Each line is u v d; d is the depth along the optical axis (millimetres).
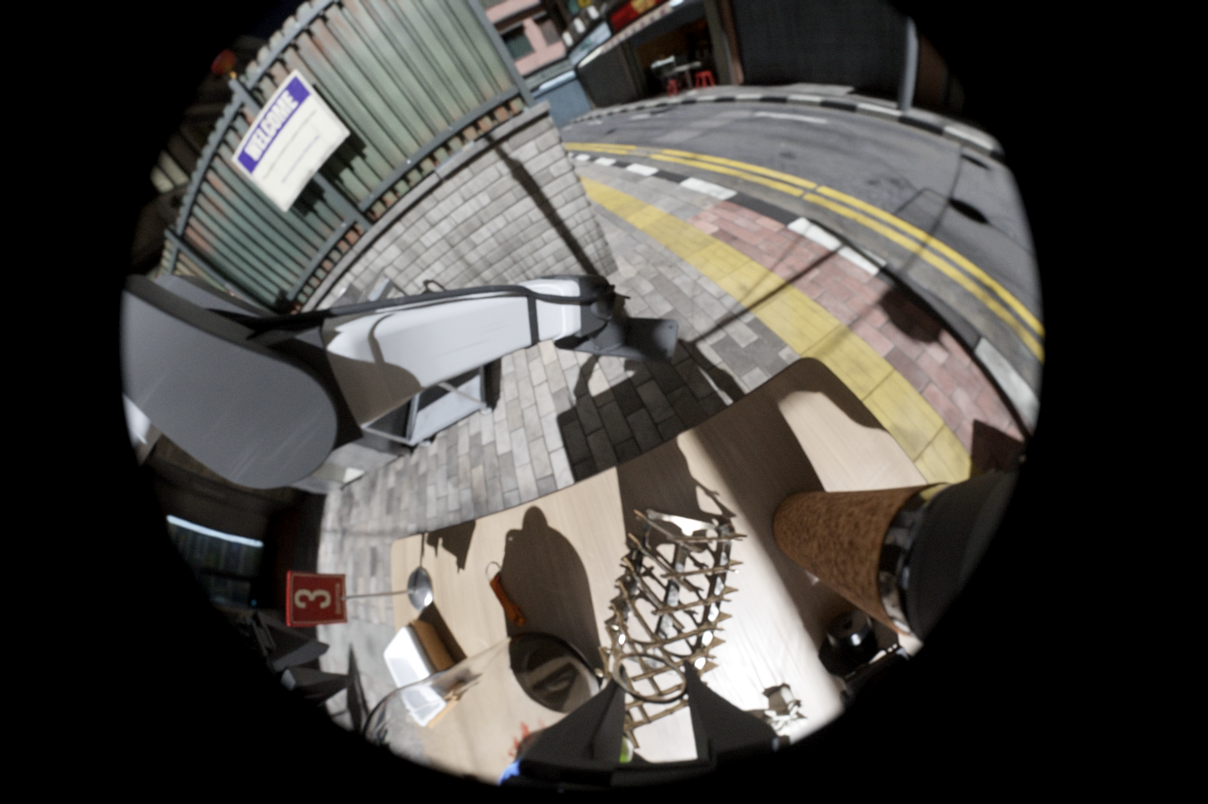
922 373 519
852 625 63
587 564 203
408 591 218
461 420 1447
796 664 74
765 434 207
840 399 186
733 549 162
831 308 853
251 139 434
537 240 1308
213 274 639
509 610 184
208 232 538
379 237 985
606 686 56
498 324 170
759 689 72
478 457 1222
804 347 834
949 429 375
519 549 236
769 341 923
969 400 353
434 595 226
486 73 750
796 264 1055
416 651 144
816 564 80
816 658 69
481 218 1119
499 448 1203
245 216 645
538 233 1280
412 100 723
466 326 150
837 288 880
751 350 942
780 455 190
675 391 998
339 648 639
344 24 359
